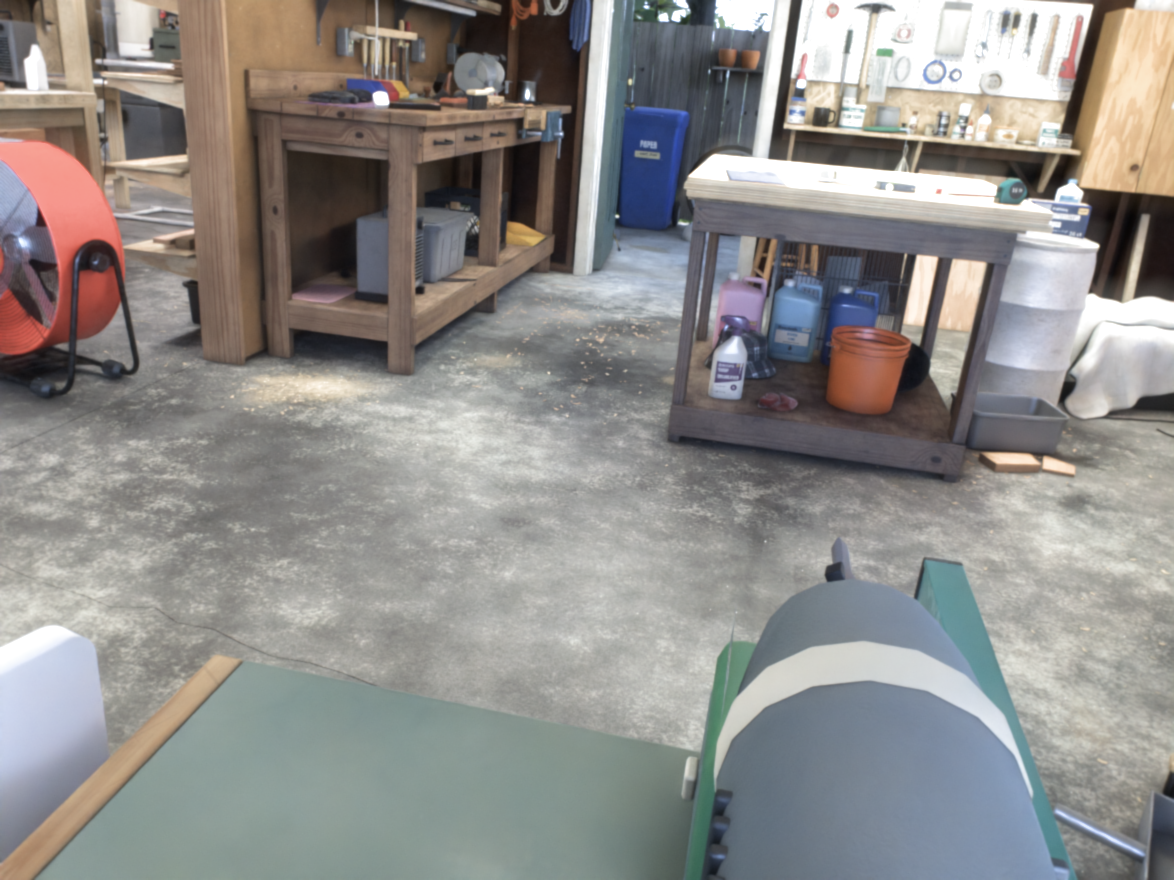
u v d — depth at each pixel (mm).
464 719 507
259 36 3185
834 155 4982
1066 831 1509
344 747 479
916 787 153
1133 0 4474
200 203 3195
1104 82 4297
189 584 1990
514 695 1724
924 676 182
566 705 1709
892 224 2630
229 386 3163
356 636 1860
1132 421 3594
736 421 2922
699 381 3200
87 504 2292
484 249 4290
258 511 2328
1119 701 1858
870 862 139
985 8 4502
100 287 2911
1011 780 168
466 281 3971
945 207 2548
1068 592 2265
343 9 3739
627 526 2411
